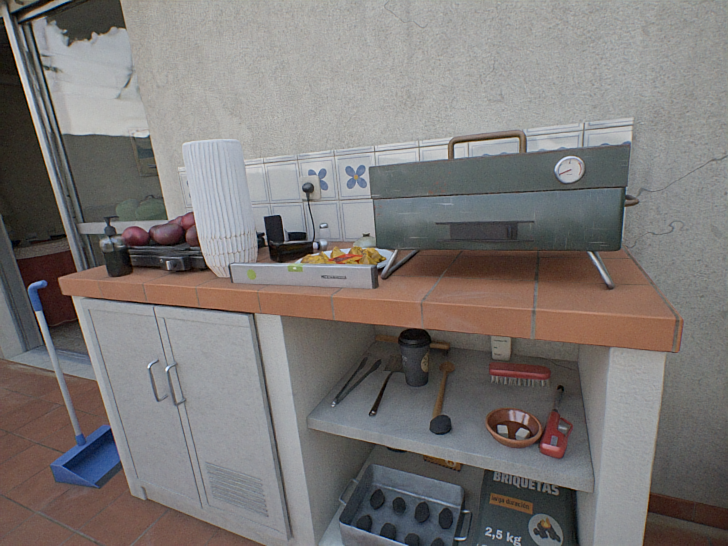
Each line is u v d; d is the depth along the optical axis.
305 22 1.271
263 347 0.995
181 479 1.291
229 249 1.019
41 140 2.172
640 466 0.697
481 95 1.122
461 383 1.151
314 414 1.068
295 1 1.265
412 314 0.775
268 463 1.082
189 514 1.386
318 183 1.387
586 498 0.899
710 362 1.075
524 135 0.751
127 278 1.161
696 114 0.945
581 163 0.684
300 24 1.280
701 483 1.170
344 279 0.880
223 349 1.032
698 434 1.136
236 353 1.016
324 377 1.146
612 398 0.684
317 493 1.130
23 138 3.821
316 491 1.124
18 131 3.783
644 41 0.947
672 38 0.925
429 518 1.189
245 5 1.339
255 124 1.453
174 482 1.314
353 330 1.315
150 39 1.540
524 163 0.724
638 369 0.654
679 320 0.594
